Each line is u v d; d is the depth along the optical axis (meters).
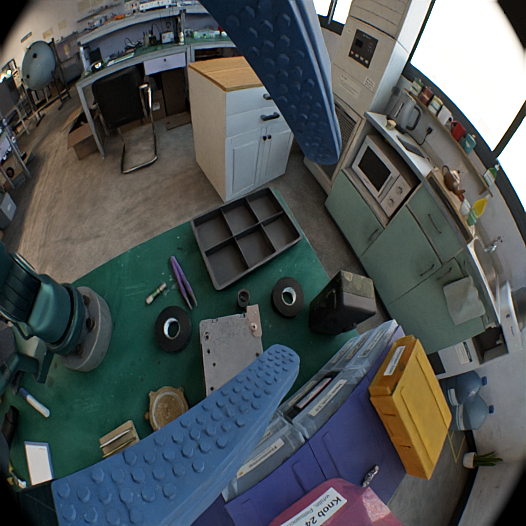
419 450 0.130
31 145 1.546
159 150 1.683
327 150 0.067
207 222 0.451
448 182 0.656
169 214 1.358
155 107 1.810
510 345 0.404
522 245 0.401
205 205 1.453
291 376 0.071
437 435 0.136
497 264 0.613
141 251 0.390
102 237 1.162
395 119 0.929
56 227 1.091
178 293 0.368
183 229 0.435
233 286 0.397
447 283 0.734
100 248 1.122
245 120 1.048
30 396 0.164
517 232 0.430
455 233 0.633
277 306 0.375
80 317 0.223
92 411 0.226
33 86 1.281
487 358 0.584
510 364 0.486
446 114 0.687
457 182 0.612
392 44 0.696
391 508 0.657
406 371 0.173
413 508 0.625
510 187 0.441
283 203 0.530
